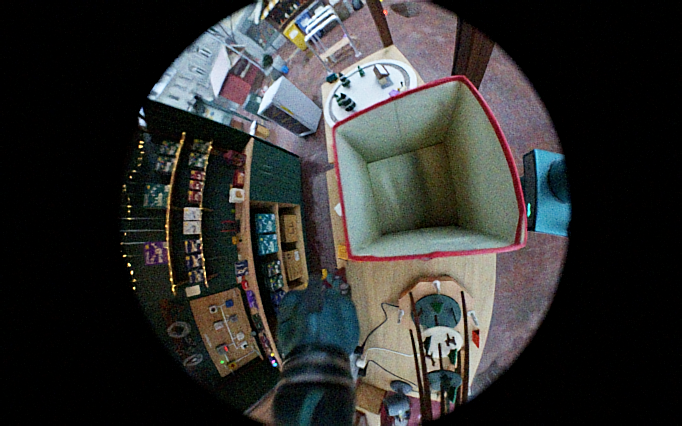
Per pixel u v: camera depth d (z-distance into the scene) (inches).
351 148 11.86
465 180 8.87
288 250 69.02
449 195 12.34
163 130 22.66
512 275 23.06
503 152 3.75
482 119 4.44
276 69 113.00
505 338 18.82
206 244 40.18
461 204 10.65
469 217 9.16
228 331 35.26
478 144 5.66
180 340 17.98
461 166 8.98
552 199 6.08
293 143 86.16
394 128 9.65
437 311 9.91
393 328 15.64
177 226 30.57
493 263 9.74
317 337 2.98
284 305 3.98
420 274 14.59
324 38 82.08
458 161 9.28
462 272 11.77
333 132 9.15
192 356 17.55
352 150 11.99
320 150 70.52
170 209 26.47
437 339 7.70
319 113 70.73
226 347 30.44
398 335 15.06
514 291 21.54
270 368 37.77
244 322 43.13
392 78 19.53
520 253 22.32
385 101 6.92
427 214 14.05
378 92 21.33
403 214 15.42
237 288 45.54
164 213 26.40
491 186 5.42
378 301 17.37
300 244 69.95
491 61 20.24
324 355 2.41
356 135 10.54
